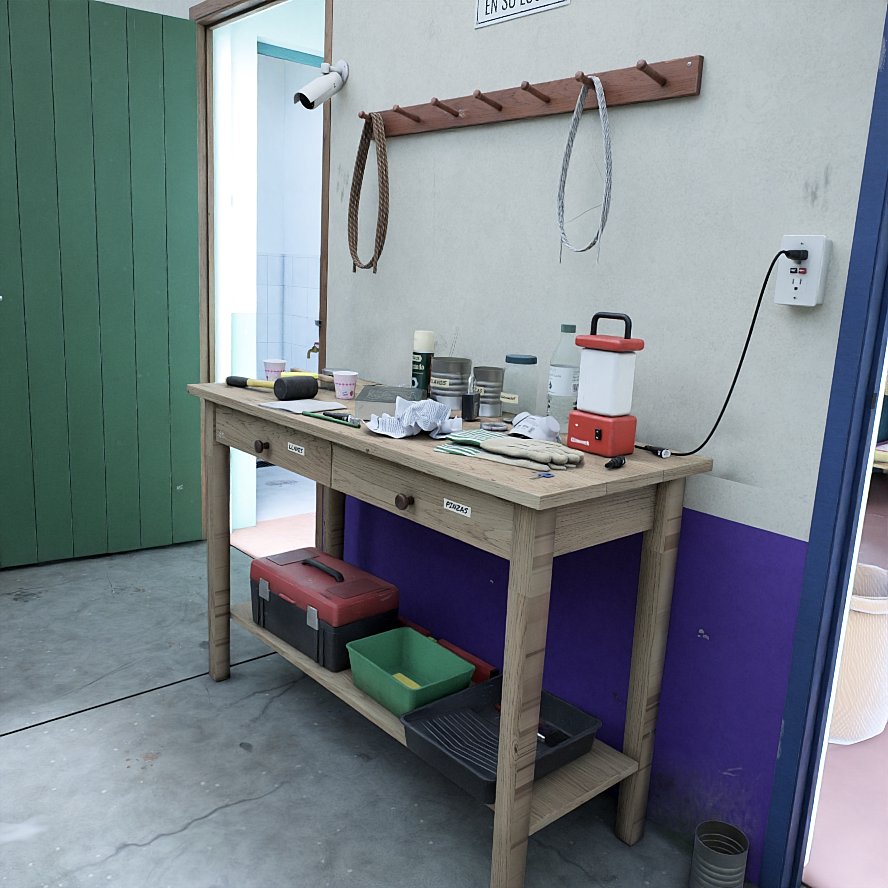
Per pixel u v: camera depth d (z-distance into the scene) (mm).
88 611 2731
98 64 2866
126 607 2776
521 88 1767
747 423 1558
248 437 2032
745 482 1573
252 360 3537
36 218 2855
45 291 2915
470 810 1822
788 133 1446
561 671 1980
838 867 1701
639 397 1736
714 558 1637
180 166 3081
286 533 3610
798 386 1477
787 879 1616
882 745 2165
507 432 1742
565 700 1979
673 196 1629
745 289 1535
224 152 3234
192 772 1907
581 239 1810
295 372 2139
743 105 1502
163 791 1835
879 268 1368
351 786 1885
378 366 2413
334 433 1669
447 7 2051
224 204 3273
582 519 1449
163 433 3244
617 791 1885
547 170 1862
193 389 2148
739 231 1532
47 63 2782
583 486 1329
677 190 1621
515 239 1957
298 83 5418
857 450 1449
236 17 2912
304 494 4187
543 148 1865
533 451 1448
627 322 1518
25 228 2843
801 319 1461
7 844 1648
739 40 1496
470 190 2054
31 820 1721
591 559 1875
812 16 1396
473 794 1548
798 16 1413
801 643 1517
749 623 1594
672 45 1598
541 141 1867
